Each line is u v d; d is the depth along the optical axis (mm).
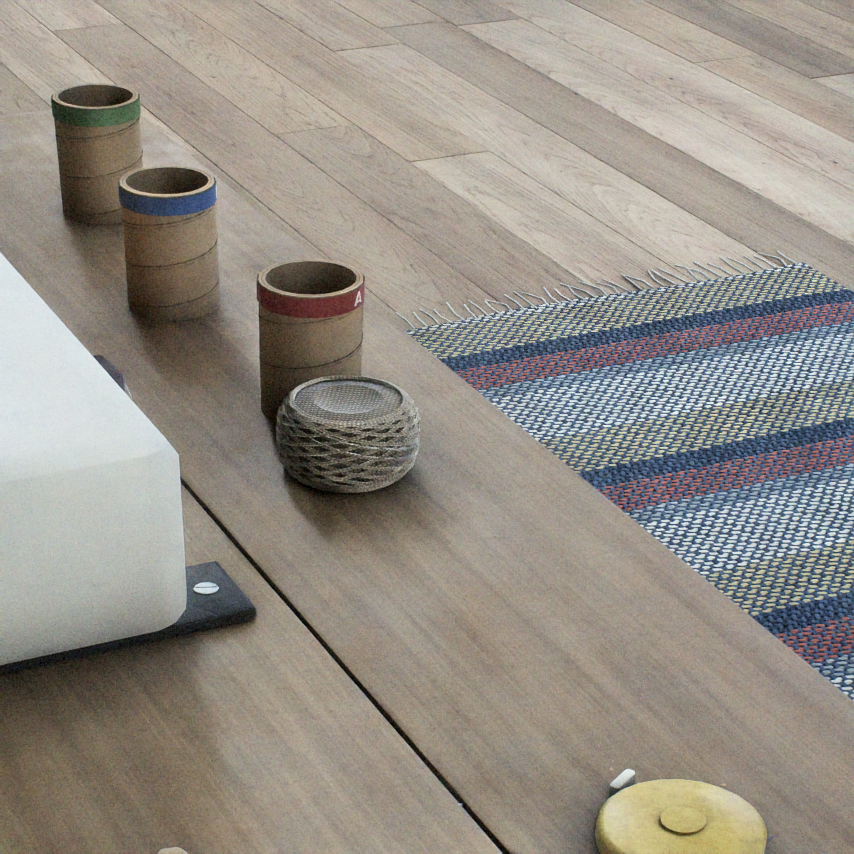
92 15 3577
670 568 808
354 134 3075
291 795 678
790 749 706
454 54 3429
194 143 3027
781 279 2627
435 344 2435
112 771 687
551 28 3568
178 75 3300
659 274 2632
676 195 2884
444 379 950
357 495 854
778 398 2327
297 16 3597
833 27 3606
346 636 761
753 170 2977
